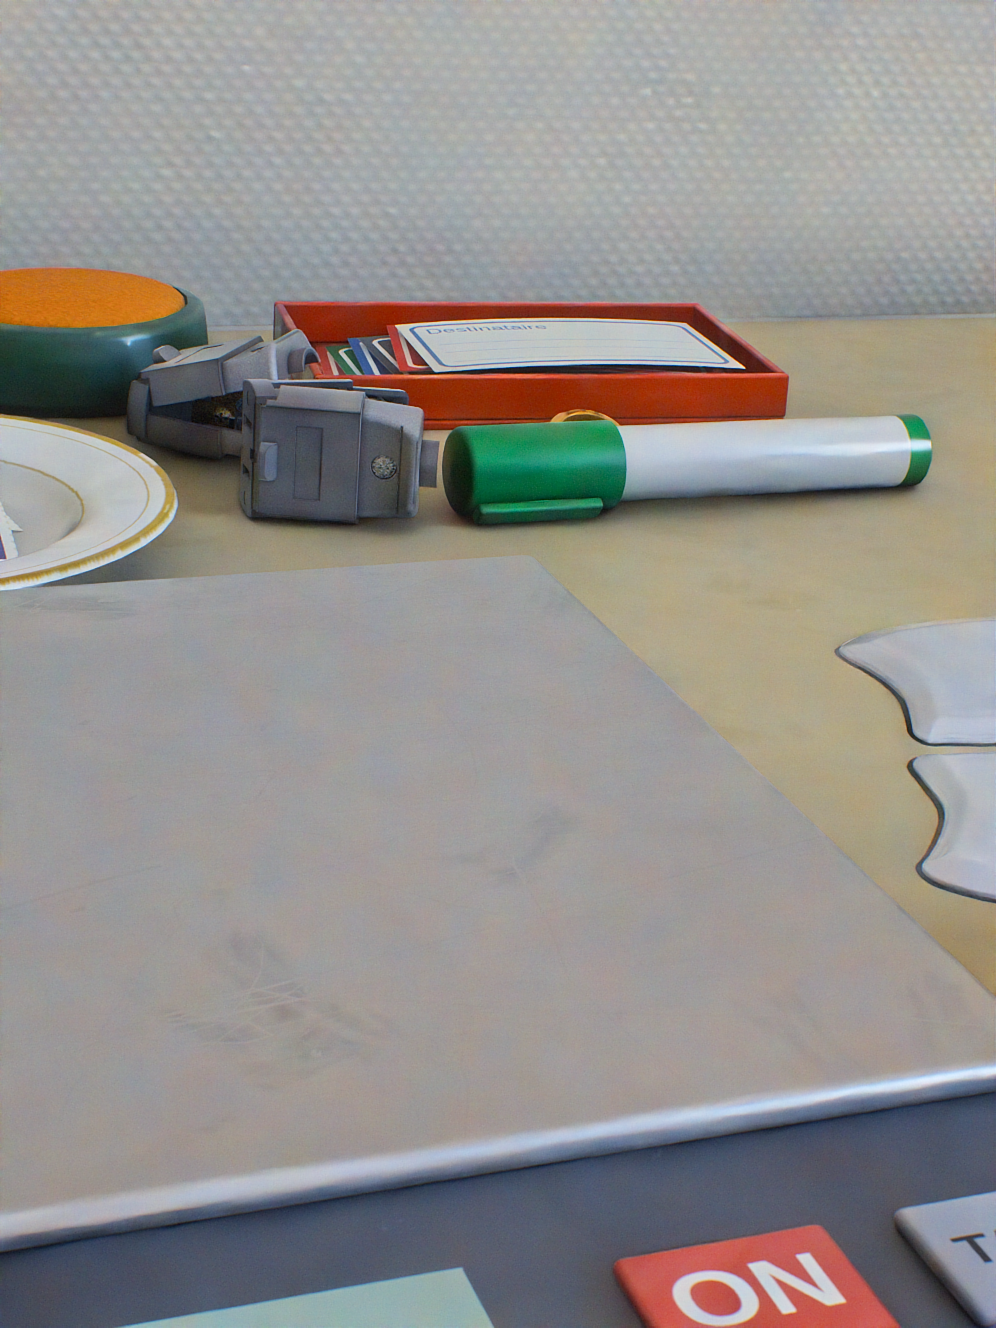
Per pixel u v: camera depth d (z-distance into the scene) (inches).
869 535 23.05
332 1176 10.24
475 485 22.33
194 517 22.40
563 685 15.57
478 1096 10.82
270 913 12.37
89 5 28.56
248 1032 11.24
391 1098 10.77
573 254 31.65
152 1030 11.20
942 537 23.12
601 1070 11.09
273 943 12.07
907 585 21.72
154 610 16.44
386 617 16.57
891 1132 11.09
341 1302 9.64
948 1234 10.18
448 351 26.65
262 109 29.66
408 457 21.91
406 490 22.04
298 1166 10.23
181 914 12.30
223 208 30.01
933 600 21.38
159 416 23.83
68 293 25.82
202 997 11.52
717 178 31.83
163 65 29.09
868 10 31.54
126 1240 9.97
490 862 13.07
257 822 13.38
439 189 30.75
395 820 13.50
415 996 11.64
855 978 12.07
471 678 15.59
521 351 26.68
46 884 12.53
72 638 15.86
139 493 21.02
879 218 32.78
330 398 21.92
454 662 15.85
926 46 31.99
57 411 25.16
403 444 21.90
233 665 15.57
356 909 12.46
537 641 16.30
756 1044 11.40
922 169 32.68
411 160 30.49
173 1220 10.04
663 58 30.96
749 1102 10.94
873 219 32.75
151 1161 10.19
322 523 22.45
